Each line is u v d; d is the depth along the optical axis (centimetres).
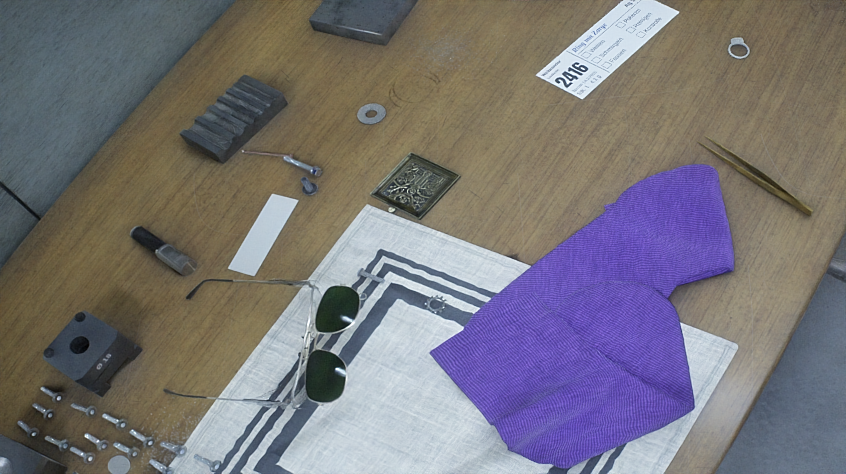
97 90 94.5
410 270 85.4
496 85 94.0
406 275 85.2
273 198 91.2
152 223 92.0
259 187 92.2
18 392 85.1
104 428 82.2
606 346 78.3
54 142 92.5
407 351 81.7
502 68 94.9
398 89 95.5
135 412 82.5
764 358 76.8
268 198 91.4
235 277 87.8
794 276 79.9
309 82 97.6
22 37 82.6
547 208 86.6
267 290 86.6
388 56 97.7
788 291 79.3
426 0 100.8
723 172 85.7
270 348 83.6
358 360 81.9
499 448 76.4
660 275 80.2
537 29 96.7
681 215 83.1
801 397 162.6
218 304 86.7
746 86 89.9
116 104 97.9
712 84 90.5
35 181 92.5
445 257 85.5
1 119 84.9
